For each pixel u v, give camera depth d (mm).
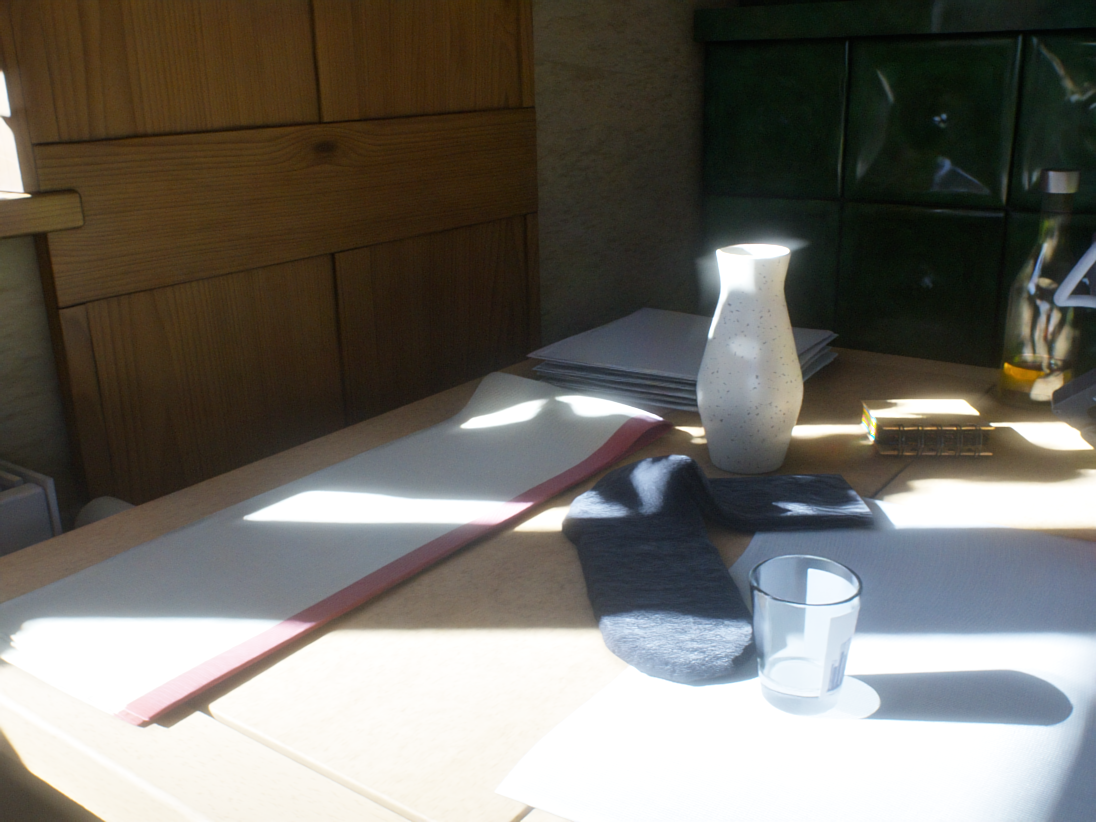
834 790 416
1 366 826
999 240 1437
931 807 405
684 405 879
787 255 700
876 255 1551
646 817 403
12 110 779
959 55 1410
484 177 1222
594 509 665
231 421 994
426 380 1207
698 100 1636
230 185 944
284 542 633
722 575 572
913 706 468
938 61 1427
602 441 775
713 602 545
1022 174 1399
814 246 1597
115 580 588
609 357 928
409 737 457
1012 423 826
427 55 1126
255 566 604
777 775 426
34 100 793
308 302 1047
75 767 462
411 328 1173
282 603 562
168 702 477
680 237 1658
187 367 946
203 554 617
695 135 1646
